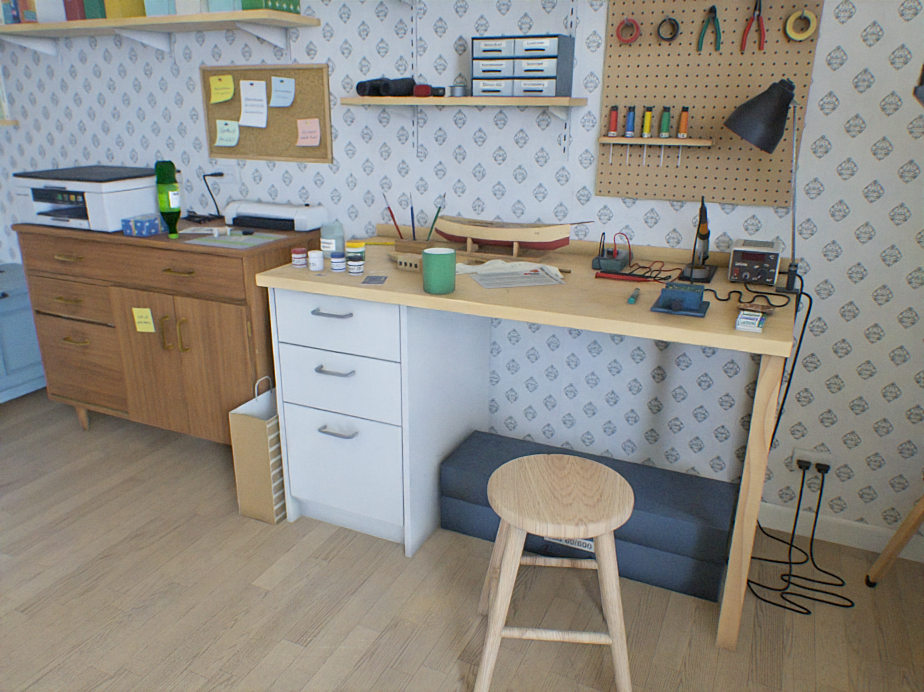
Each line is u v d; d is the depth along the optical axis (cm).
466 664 159.8
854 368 188.3
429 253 162.9
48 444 260.3
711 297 164.1
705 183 188.3
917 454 188.1
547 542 195.6
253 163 251.3
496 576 163.1
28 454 253.0
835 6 166.7
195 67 249.5
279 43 227.3
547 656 162.1
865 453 193.6
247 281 207.4
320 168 240.1
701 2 176.2
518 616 174.6
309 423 197.6
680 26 179.8
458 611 176.2
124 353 237.5
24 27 241.6
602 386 220.4
